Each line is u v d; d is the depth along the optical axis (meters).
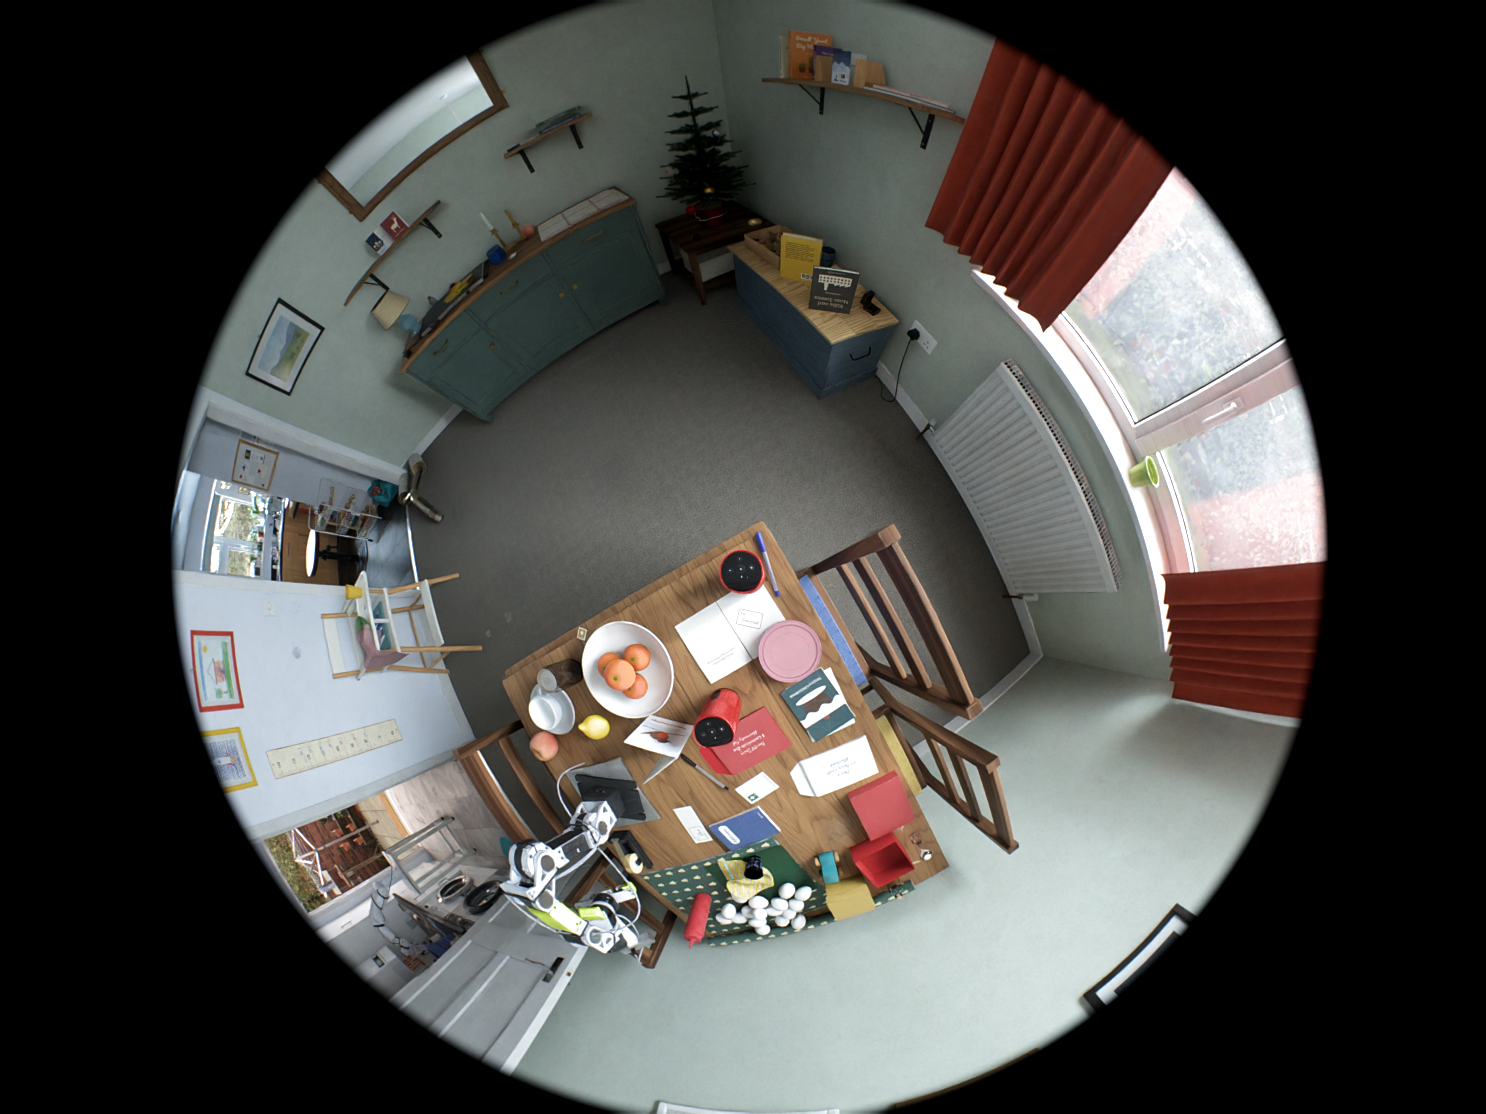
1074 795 0.454
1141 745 0.361
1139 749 0.358
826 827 0.599
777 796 0.618
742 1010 0.249
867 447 1.459
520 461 1.575
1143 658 0.542
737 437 1.500
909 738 1.296
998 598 1.339
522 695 0.677
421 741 1.005
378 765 0.639
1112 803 0.311
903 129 0.299
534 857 0.302
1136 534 0.518
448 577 1.439
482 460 1.604
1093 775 0.451
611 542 1.482
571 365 1.629
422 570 1.562
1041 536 0.905
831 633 0.920
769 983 0.349
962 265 0.627
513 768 0.640
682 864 0.602
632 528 1.482
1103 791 0.372
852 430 1.473
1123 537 0.576
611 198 0.821
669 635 0.673
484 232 0.712
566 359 1.640
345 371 0.652
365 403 0.943
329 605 0.727
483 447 1.616
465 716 1.428
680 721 0.651
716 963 0.467
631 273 1.274
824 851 0.589
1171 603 0.362
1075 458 0.654
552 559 1.493
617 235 0.993
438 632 1.184
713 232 1.184
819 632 0.656
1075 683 0.857
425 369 0.950
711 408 1.526
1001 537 1.147
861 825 0.593
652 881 0.595
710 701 0.576
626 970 0.429
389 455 1.417
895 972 0.267
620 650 0.668
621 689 0.580
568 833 0.441
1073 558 0.769
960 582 1.363
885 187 0.580
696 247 1.171
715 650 0.662
